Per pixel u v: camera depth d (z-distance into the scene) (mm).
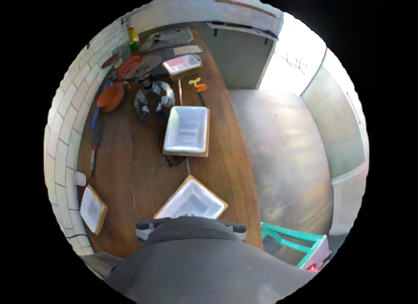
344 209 723
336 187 1084
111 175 289
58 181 138
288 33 1295
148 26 490
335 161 1115
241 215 275
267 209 1114
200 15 497
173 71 347
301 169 1251
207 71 417
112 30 196
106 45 277
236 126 344
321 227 981
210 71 418
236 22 581
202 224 66
